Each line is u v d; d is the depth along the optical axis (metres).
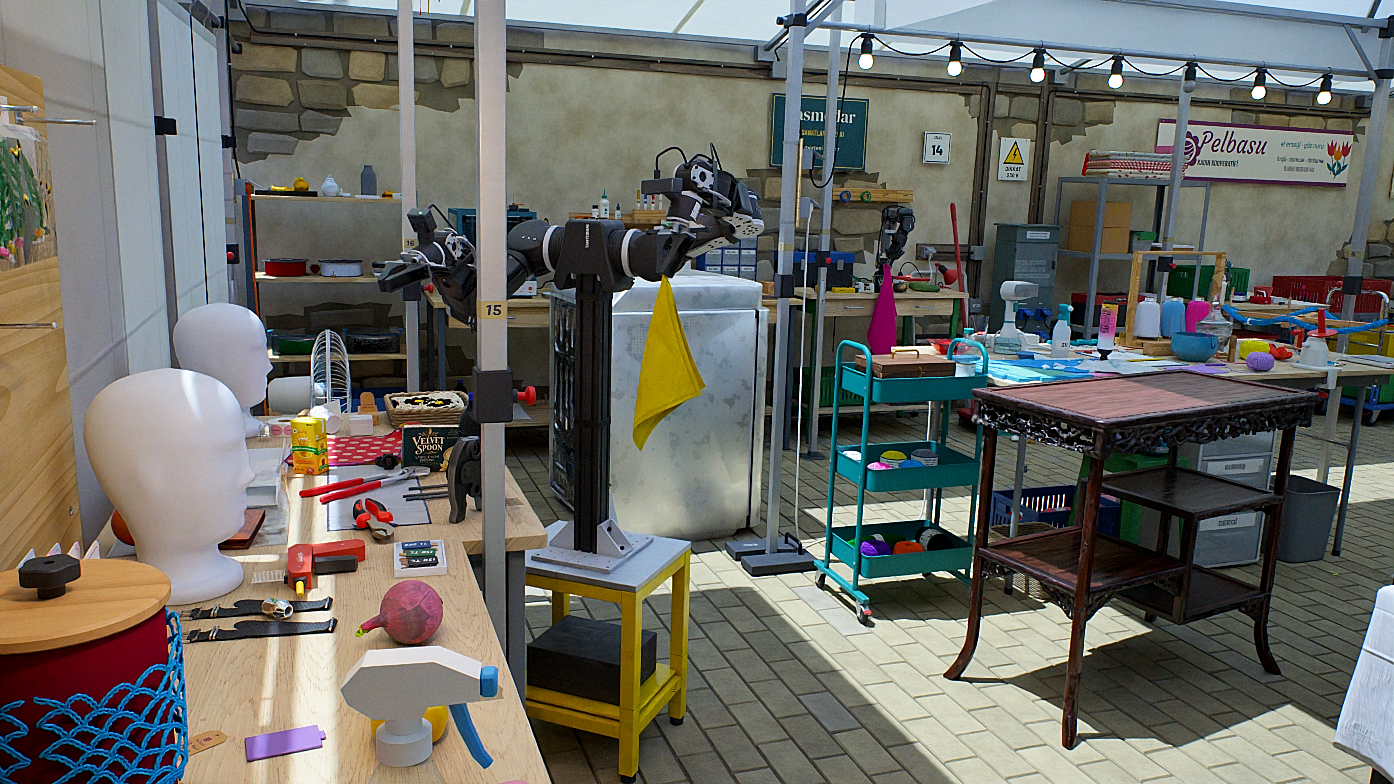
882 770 2.406
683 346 1.915
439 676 0.611
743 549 3.737
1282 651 3.117
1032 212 6.400
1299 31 4.312
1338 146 7.100
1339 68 4.422
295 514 1.751
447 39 5.101
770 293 5.401
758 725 2.588
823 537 4.012
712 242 2.140
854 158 5.923
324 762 0.960
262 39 4.824
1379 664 1.598
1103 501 4.067
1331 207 7.226
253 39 4.811
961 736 2.567
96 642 0.731
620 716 2.289
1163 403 2.626
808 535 4.045
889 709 2.691
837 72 4.844
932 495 3.928
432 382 5.221
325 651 1.184
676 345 1.913
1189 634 3.218
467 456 1.735
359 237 5.151
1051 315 6.108
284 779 0.931
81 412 1.832
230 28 4.786
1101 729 2.622
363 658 0.617
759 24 5.358
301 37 4.876
